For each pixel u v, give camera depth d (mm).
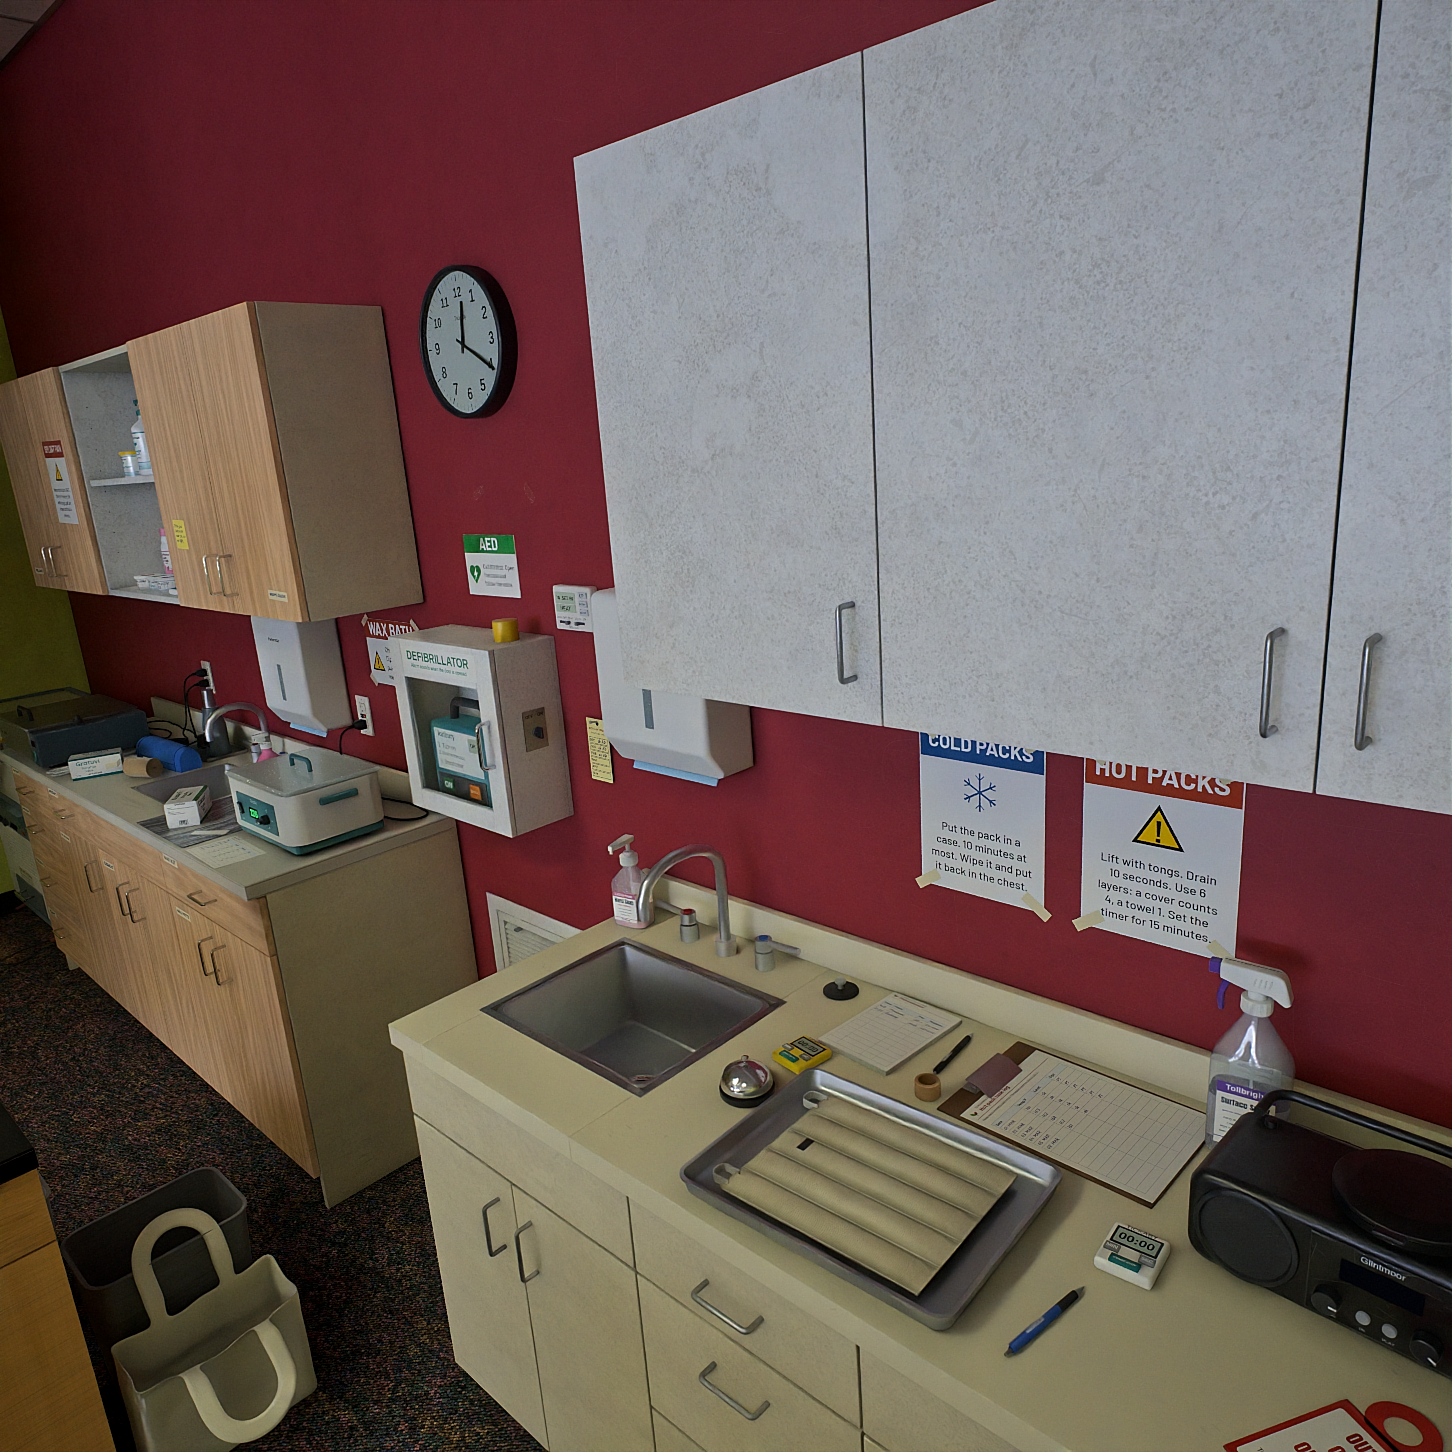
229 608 2710
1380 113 853
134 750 3673
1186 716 1078
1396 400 892
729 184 1311
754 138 1269
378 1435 2052
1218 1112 1377
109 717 3677
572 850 2479
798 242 1262
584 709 2316
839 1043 1699
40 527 3675
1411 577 915
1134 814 1492
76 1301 2446
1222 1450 1002
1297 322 928
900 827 1789
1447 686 916
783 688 1451
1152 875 1495
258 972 2567
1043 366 1093
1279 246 923
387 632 2826
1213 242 958
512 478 2295
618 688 2013
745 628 1473
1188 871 1457
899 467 1240
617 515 1599
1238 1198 1162
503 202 2101
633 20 1768
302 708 3012
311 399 2385
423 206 2281
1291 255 919
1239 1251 1174
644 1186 1422
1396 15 832
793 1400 1330
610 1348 1628
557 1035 2013
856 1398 1242
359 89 2339
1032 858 1623
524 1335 1831
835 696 1390
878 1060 1646
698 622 1534
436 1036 1826
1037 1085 1566
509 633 2288
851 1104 1521
